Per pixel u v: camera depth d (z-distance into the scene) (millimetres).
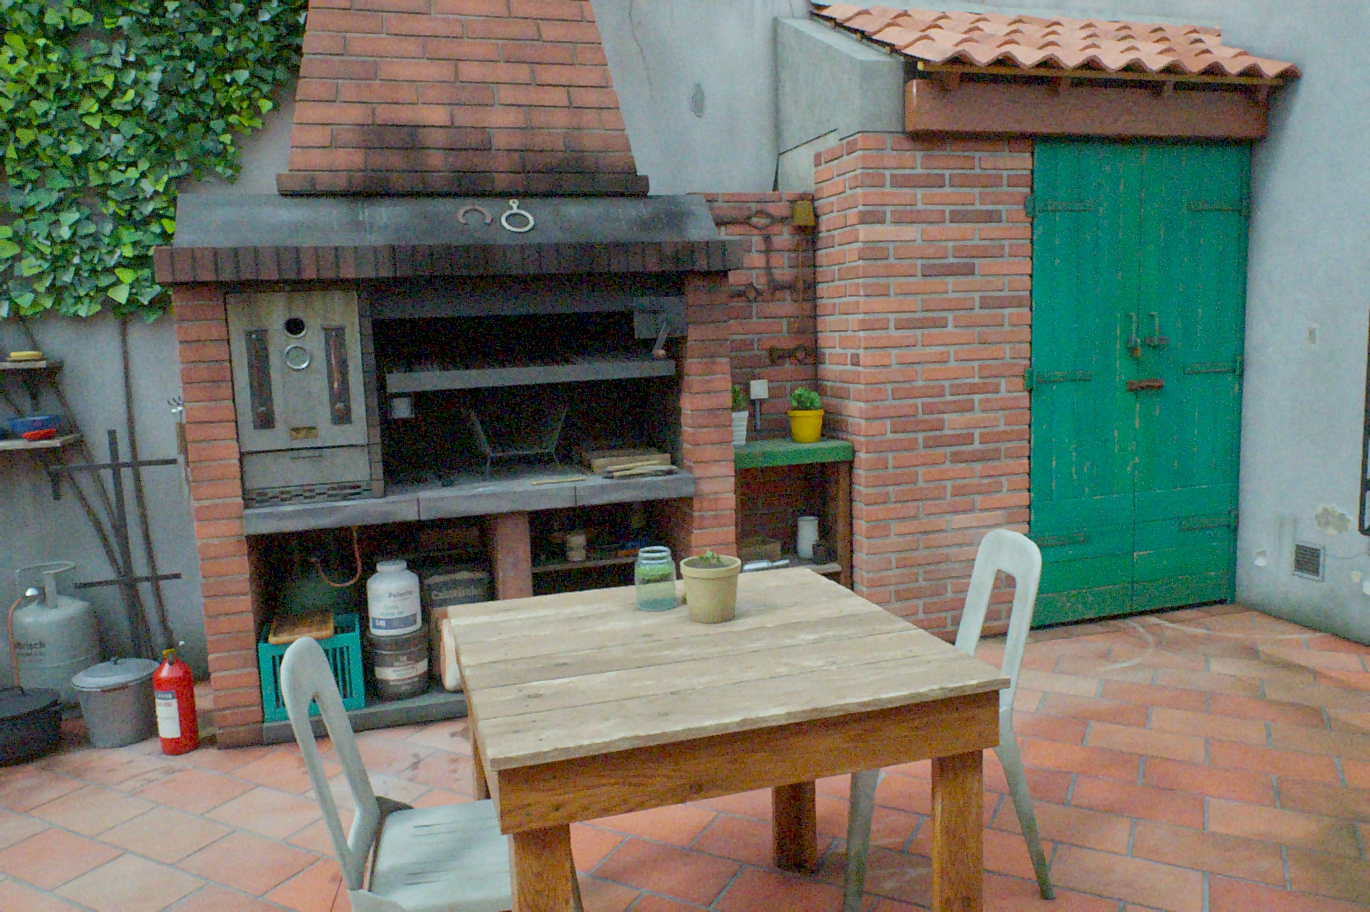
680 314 3866
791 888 2554
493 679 1873
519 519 3782
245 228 3497
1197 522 4707
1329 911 2374
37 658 3820
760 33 4705
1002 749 2457
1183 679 3883
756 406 4468
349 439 3581
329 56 3690
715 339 3923
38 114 3812
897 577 4285
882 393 4163
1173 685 3825
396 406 3661
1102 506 4546
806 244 4471
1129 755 3242
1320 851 2638
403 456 4321
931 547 4320
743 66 4699
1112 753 3261
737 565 2168
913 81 3957
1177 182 4469
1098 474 4524
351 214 3639
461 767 3338
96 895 2643
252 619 3541
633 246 3727
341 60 3698
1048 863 2632
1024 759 3241
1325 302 4270
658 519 4486
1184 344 4581
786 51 4615
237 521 3491
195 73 3920
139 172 3919
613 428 4575
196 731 3569
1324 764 3129
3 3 3713
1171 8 5342
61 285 3994
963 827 1838
